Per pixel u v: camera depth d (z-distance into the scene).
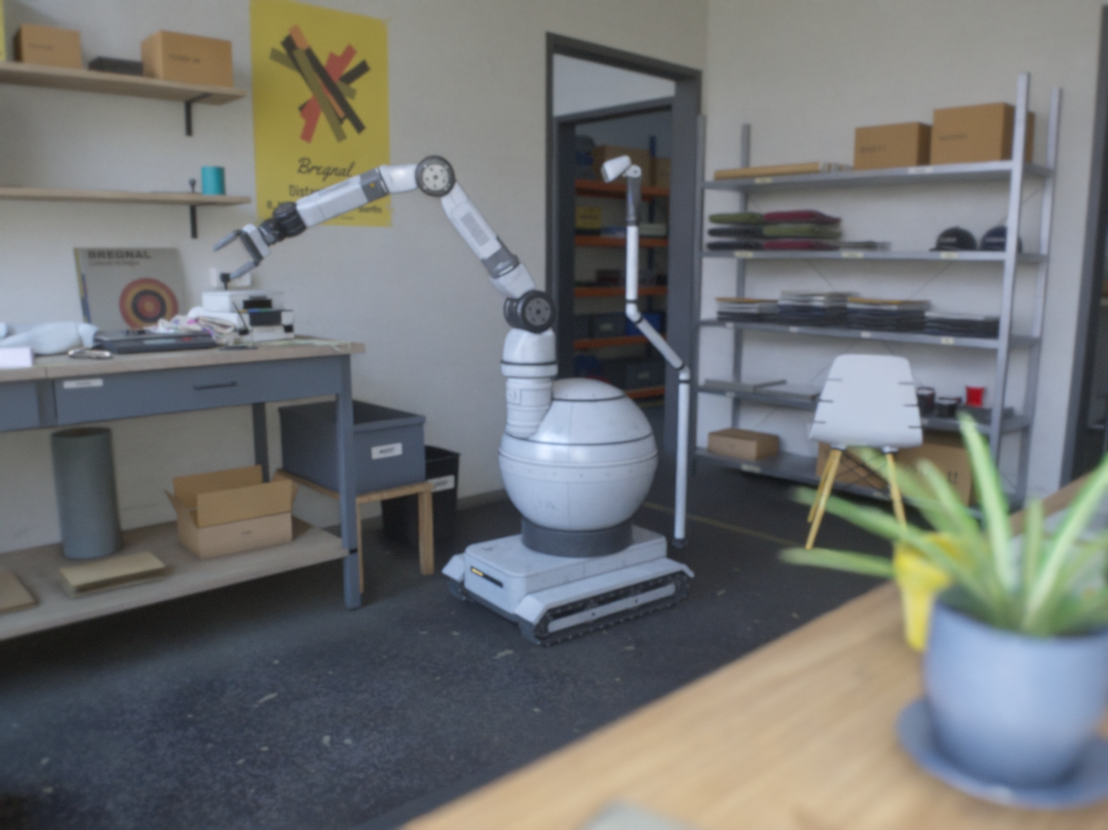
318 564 3.321
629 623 2.797
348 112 3.406
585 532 2.791
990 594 0.562
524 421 2.703
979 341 3.522
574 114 5.662
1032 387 3.747
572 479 2.656
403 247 3.669
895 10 4.024
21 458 2.774
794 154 4.525
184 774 1.926
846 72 4.250
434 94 3.666
